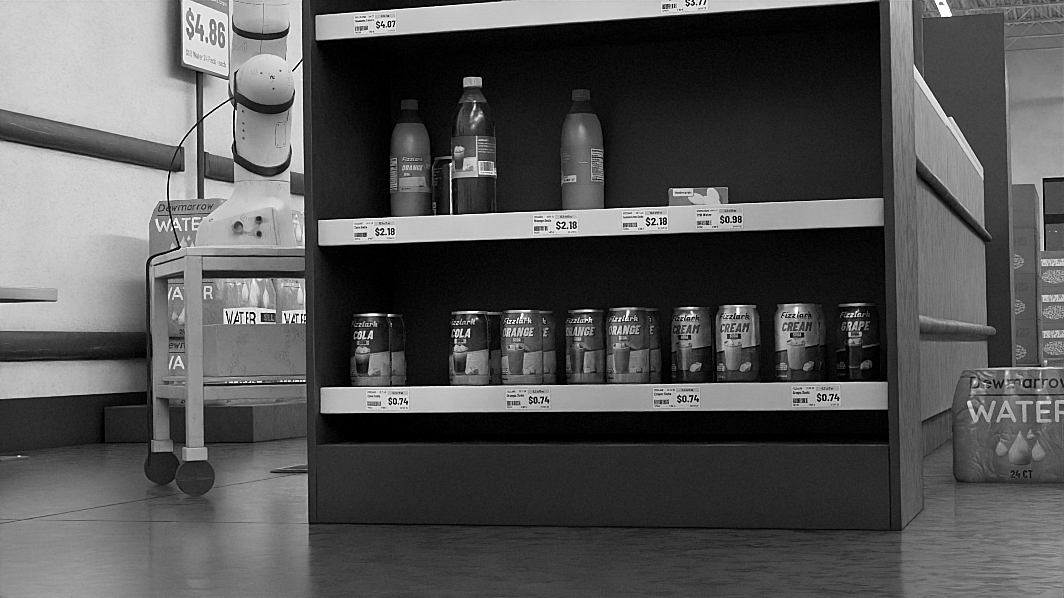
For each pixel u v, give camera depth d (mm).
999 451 3418
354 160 3003
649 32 2934
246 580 2120
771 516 2618
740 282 2982
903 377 2643
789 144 2964
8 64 5199
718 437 2862
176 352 5585
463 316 2821
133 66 5884
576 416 3057
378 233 2822
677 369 2795
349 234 2836
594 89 3061
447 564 2247
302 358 3547
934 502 3016
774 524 2616
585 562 2245
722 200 2884
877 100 2925
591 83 3063
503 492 2735
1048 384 3408
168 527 2796
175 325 5581
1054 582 1986
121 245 5784
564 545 2444
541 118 3087
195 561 2325
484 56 3119
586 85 3066
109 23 5745
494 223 2768
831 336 2937
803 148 2957
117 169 5771
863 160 2929
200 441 3412
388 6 3167
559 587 2012
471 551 2389
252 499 3313
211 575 2174
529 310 2802
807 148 2956
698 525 2648
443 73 3140
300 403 5801
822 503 2597
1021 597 1873
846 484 2588
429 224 2798
